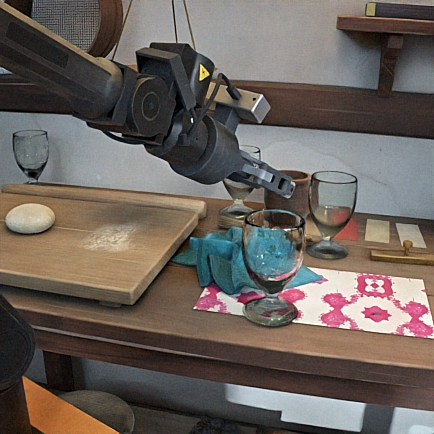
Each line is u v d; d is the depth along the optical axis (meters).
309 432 1.399
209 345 0.663
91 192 1.084
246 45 1.110
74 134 1.267
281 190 0.660
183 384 1.437
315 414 1.374
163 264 0.815
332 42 1.069
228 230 0.969
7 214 0.875
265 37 1.096
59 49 0.411
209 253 0.838
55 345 0.775
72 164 1.295
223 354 0.662
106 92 0.463
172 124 0.560
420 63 1.042
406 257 0.877
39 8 1.184
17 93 1.250
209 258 0.803
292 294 0.769
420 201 1.133
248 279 0.776
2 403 0.422
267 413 1.407
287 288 0.783
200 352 0.669
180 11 1.117
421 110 1.058
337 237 0.984
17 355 0.413
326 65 1.087
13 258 0.776
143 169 1.256
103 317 0.699
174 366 0.737
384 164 1.126
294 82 1.113
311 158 1.158
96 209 0.990
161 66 0.552
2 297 0.393
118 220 0.938
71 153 1.286
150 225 0.919
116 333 0.690
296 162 1.169
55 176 1.317
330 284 0.801
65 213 0.965
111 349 0.753
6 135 1.311
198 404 1.449
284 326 0.691
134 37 1.158
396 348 0.643
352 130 1.108
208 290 0.775
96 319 0.694
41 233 0.872
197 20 1.116
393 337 0.667
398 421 1.325
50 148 1.294
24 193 1.109
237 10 1.090
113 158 1.264
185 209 1.043
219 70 1.141
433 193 1.121
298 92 1.104
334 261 0.885
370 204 1.161
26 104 1.254
